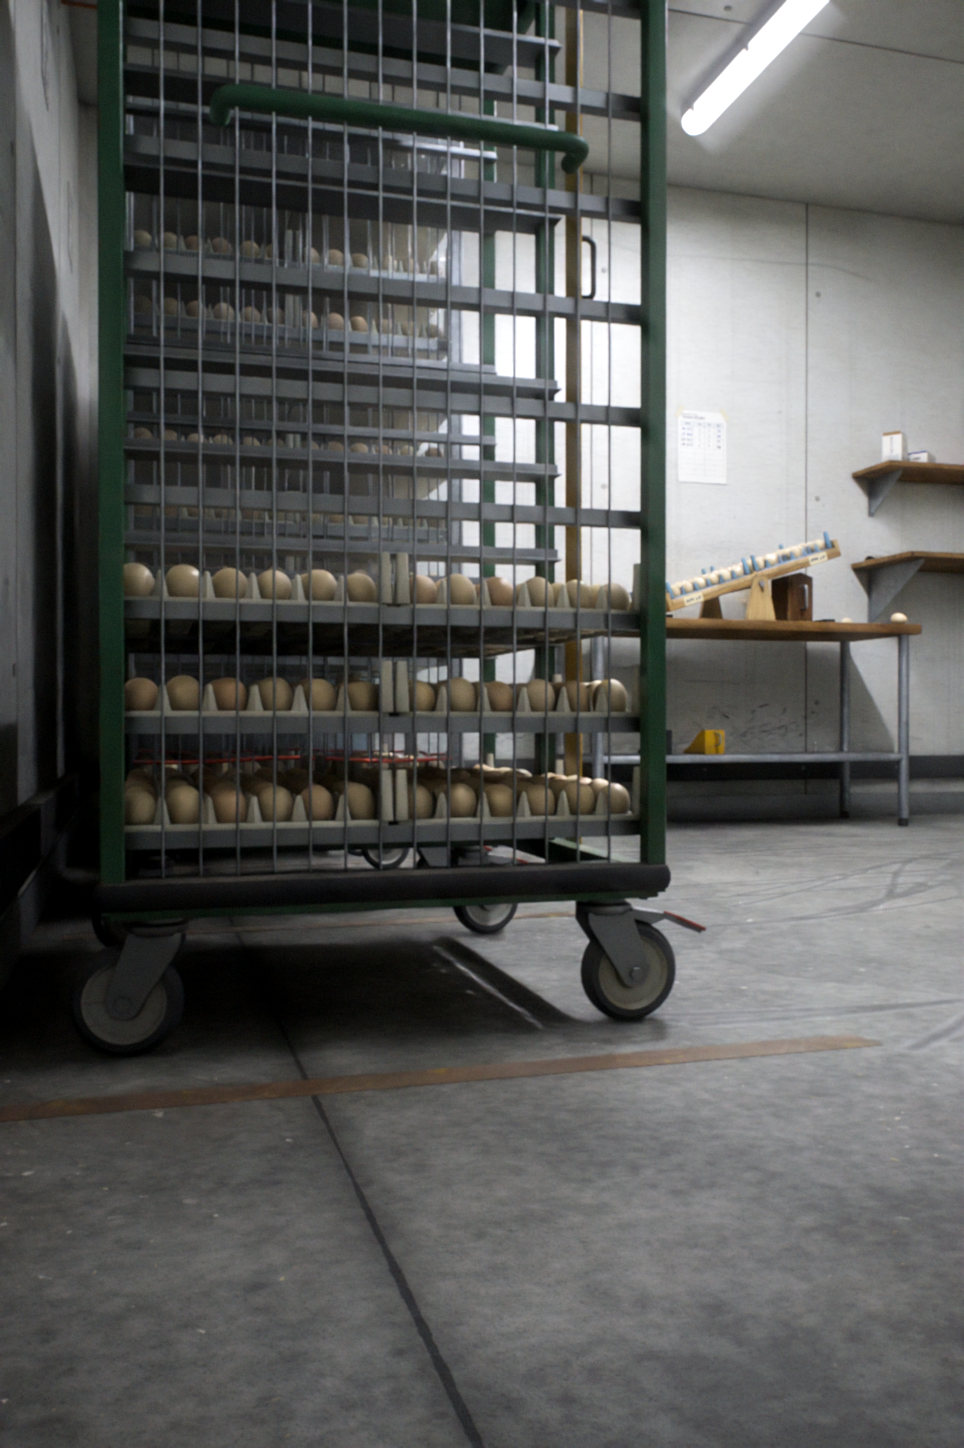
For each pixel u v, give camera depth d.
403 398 1.352
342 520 2.310
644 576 1.420
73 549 3.510
